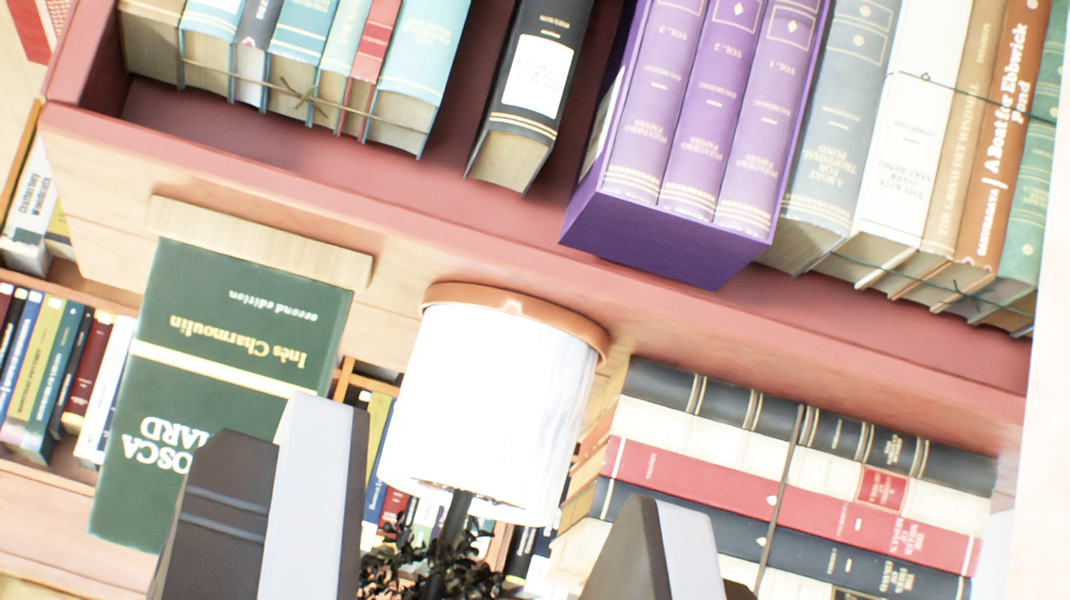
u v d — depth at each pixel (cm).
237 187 130.2
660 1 138.3
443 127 155.9
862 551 143.9
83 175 137.8
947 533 144.4
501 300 136.2
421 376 137.8
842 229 138.3
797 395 144.0
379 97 137.1
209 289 140.6
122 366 384.1
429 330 139.2
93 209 147.0
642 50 137.6
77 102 129.6
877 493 144.7
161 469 142.4
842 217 138.3
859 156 139.5
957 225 138.5
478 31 157.9
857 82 140.2
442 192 154.9
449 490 143.4
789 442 144.5
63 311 384.3
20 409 380.1
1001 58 141.7
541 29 136.7
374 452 388.3
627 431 143.8
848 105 139.7
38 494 374.9
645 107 136.3
